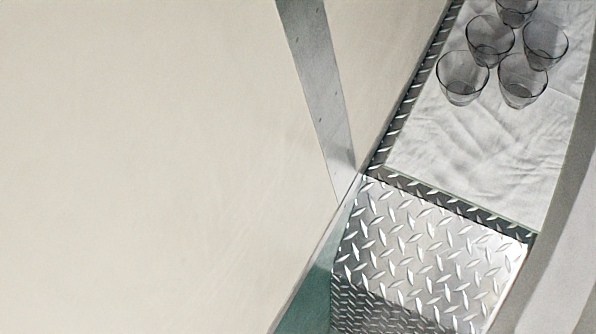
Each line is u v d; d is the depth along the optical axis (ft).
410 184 2.745
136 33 0.954
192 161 1.310
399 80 2.770
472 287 2.649
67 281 1.036
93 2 0.825
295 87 1.669
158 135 1.145
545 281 4.621
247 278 1.945
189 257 1.485
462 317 2.708
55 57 0.801
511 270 2.524
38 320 0.983
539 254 4.758
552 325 4.402
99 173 1.016
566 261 4.650
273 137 1.671
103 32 0.877
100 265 1.124
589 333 4.242
